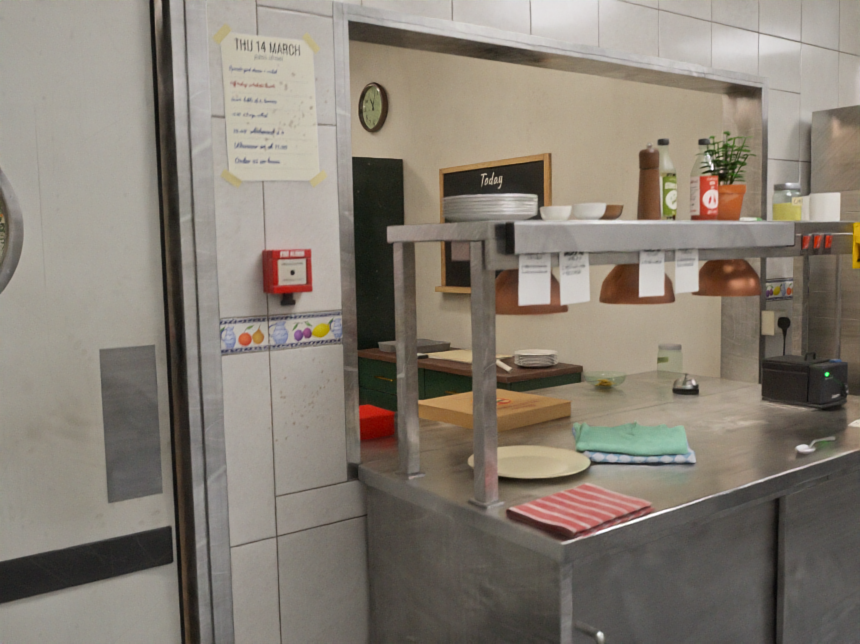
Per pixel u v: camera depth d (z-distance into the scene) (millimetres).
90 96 1592
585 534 1414
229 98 1697
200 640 1729
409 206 4921
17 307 1540
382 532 1886
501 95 4199
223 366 1726
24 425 1559
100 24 1595
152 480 1706
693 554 1688
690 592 1690
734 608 1786
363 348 4840
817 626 1948
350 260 1886
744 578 1801
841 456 1907
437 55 4601
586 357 3854
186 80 1640
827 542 1950
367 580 1968
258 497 1790
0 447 1537
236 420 1750
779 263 2898
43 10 1534
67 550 1609
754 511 1807
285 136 1775
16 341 1542
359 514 1944
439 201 4680
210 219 1678
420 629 1788
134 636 1704
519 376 3628
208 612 1734
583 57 2278
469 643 1648
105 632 1669
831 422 2238
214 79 1678
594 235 1636
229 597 1751
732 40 2667
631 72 2485
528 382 3682
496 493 1600
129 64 1631
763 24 2761
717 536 1733
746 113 2829
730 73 2668
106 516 1657
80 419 1617
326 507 1891
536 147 4023
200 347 1683
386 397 4412
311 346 1846
